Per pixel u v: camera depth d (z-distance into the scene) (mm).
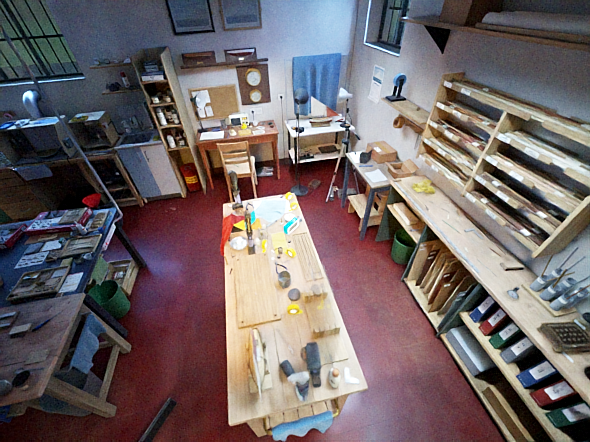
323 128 3434
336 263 2647
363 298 2341
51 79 2910
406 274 2368
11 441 1687
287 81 3365
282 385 1154
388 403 1751
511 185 1546
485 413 1688
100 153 2930
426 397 1767
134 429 1706
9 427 1743
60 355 1435
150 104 2785
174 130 3264
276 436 1119
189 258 2783
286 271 1535
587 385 1104
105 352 2084
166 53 2741
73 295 1597
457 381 1829
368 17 2839
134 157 3087
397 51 2554
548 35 1088
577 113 1215
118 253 2882
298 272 1604
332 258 2698
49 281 1695
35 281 1709
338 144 4144
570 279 1322
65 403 1764
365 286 2432
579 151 1231
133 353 2069
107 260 2812
